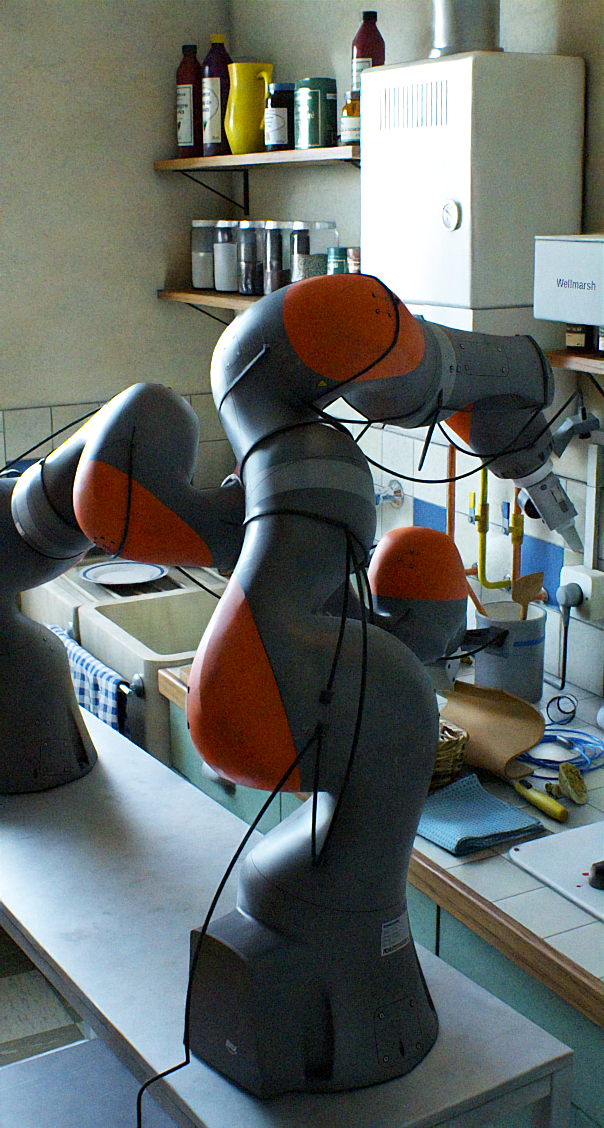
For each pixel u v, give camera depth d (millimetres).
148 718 2585
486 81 2105
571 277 1596
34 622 2087
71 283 3239
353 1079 1339
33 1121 2130
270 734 1289
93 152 3199
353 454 1438
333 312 1470
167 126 3268
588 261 1567
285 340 1488
